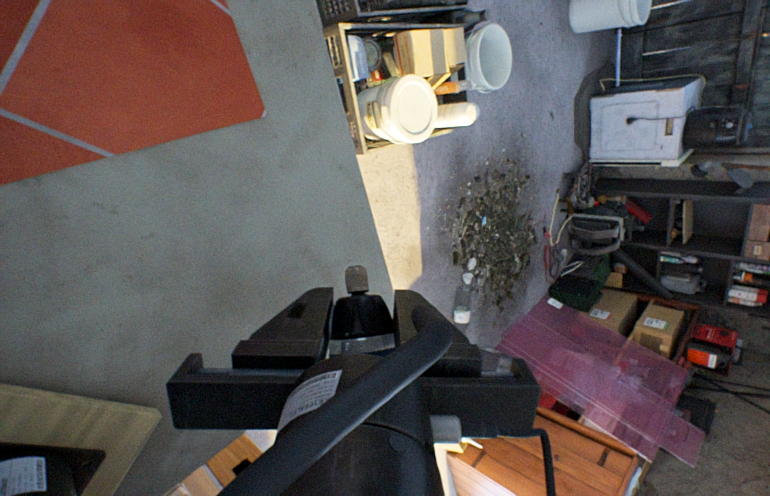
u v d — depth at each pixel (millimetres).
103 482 311
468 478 2364
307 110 397
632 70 3182
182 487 559
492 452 2332
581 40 2722
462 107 1369
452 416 155
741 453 2584
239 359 167
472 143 2051
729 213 2902
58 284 283
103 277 301
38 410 275
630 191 3027
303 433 67
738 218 2880
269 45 359
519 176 2449
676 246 3018
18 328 272
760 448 2586
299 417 129
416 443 121
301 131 396
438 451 2352
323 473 103
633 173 3261
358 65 1213
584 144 3038
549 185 2768
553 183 2807
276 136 378
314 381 144
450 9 1509
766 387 2965
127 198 303
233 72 339
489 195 2244
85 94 274
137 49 290
